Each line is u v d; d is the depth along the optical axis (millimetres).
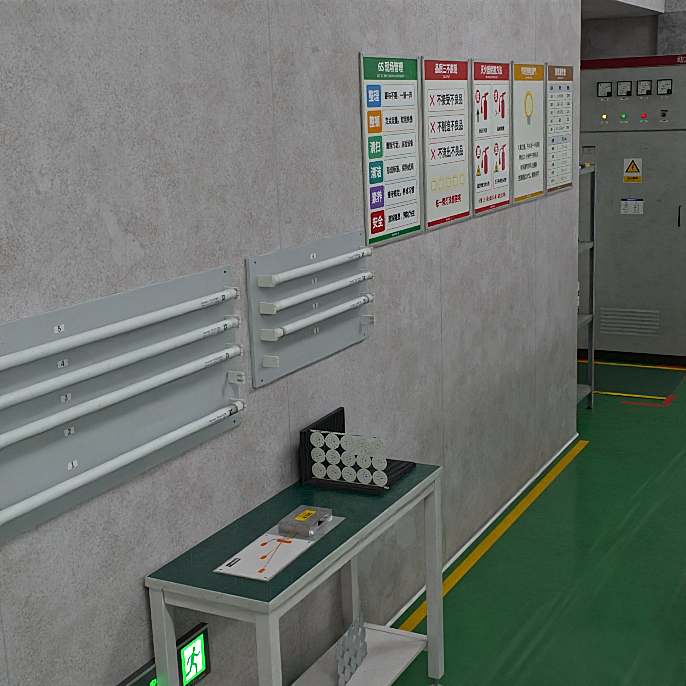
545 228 5188
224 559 2634
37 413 2202
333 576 3458
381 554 3774
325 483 3102
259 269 2914
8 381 2125
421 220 3858
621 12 6956
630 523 4676
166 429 2594
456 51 4054
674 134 7013
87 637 2409
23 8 2107
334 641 3497
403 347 3816
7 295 2122
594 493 5044
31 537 2229
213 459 2803
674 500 4920
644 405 6437
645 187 7172
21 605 2218
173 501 2660
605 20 7480
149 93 2467
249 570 2560
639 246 7273
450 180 4080
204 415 2732
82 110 2275
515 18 4604
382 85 3512
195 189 2650
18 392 2095
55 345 2171
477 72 4247
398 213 3690
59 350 2181
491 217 4516
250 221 2879
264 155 2918
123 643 2525
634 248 7292
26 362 2108
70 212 2264
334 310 3217
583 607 3925
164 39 2502
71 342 2210
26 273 2164
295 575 2529
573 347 5774
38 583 2257
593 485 5148
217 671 2892
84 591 2389
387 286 3664
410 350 3872
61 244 2247
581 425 6093
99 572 2429
